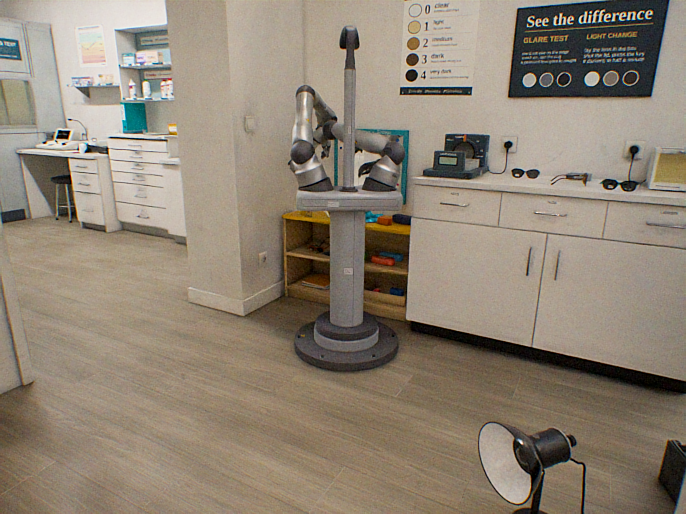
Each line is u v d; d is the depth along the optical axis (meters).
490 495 1.516
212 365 2.274
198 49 2.506
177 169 4.066
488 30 2.454
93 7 4.808
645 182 2.276
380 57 2.761
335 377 2.183
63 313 2.836
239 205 2.666
